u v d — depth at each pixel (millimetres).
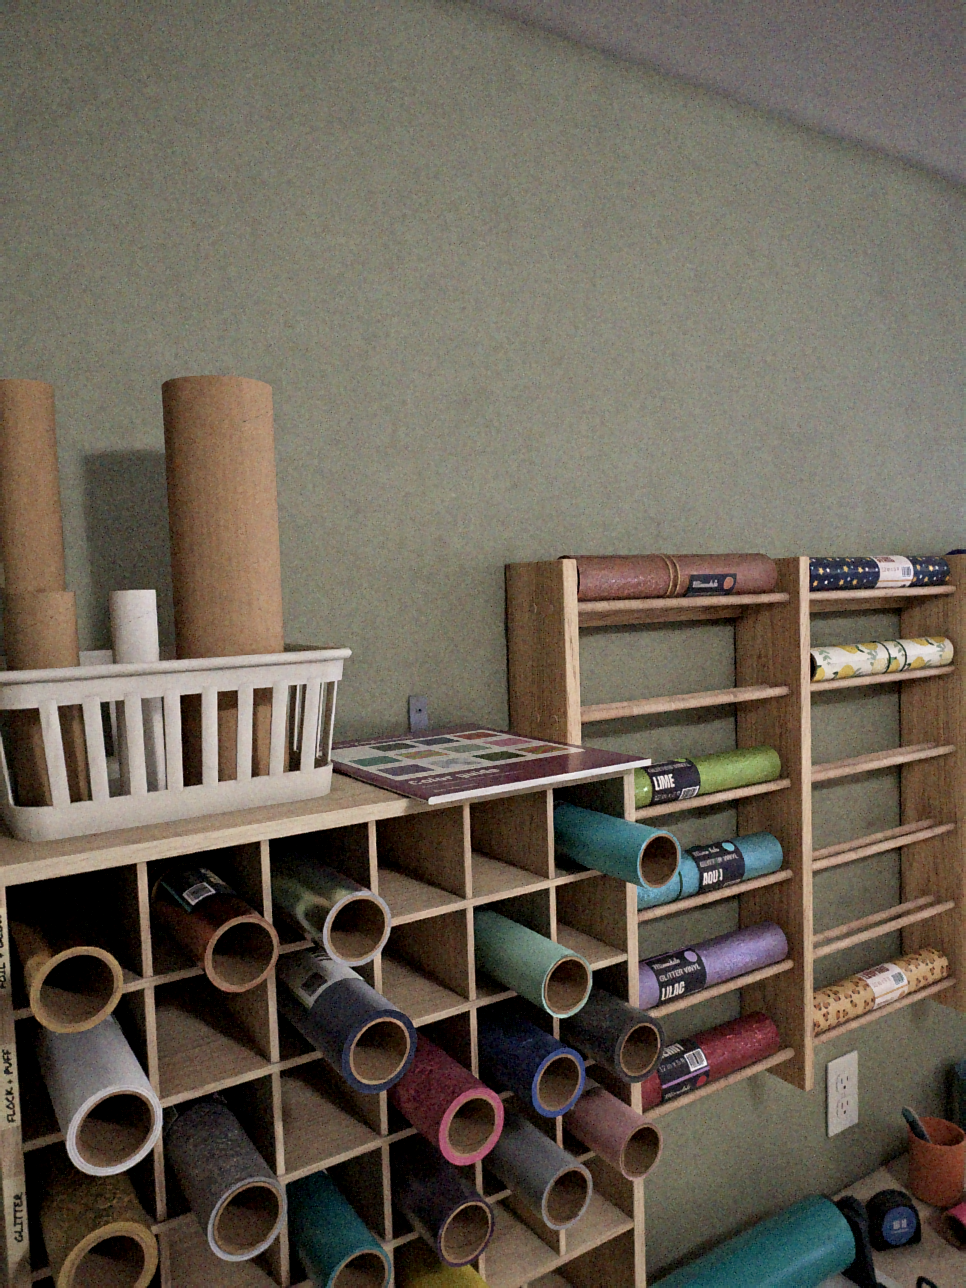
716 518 1204
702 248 1172
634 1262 813
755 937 1148
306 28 882
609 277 1093
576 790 840
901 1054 1472
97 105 786
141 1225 519
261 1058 634
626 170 1101
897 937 1454
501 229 1009
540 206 1036
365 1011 584
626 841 712
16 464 661
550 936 752
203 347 841
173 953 617
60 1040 573
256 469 686
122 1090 511
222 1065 626
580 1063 702
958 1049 1560
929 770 1397
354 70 910
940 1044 1531
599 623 1084
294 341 888
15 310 759
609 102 1083
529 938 710
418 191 953
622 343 1107
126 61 797
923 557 1316
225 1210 589
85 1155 503
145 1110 533
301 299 890
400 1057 596
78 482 789
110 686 593
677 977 1065
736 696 1104
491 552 1018
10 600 604
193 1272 655
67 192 776
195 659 618
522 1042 708
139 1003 594
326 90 895
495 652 1026
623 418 1112
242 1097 689
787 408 1269
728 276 1199
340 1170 746
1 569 671
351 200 914
